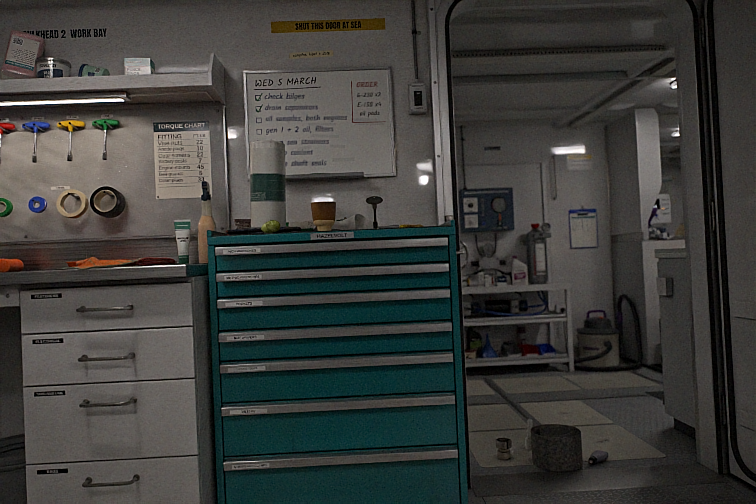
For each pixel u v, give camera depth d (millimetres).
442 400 1708
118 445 1595
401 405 1704
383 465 1733
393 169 2198
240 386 1724
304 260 1737
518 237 4673
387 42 2220
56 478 1588
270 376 1727
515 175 4682
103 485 1548
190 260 2163
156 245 2160
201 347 1676
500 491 2146
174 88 2011
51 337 1595
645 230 4229
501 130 4705
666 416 3014
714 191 2221
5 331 2139
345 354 1736
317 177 2141
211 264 1724
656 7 2390
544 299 4440
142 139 2164
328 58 2211
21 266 2083
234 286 1729
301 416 1728
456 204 2205
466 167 4671
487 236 4665
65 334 1596
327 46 2212
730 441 2191
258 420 1724
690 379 2627
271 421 1725
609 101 3975
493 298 4677
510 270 4666
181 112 2171
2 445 1996
